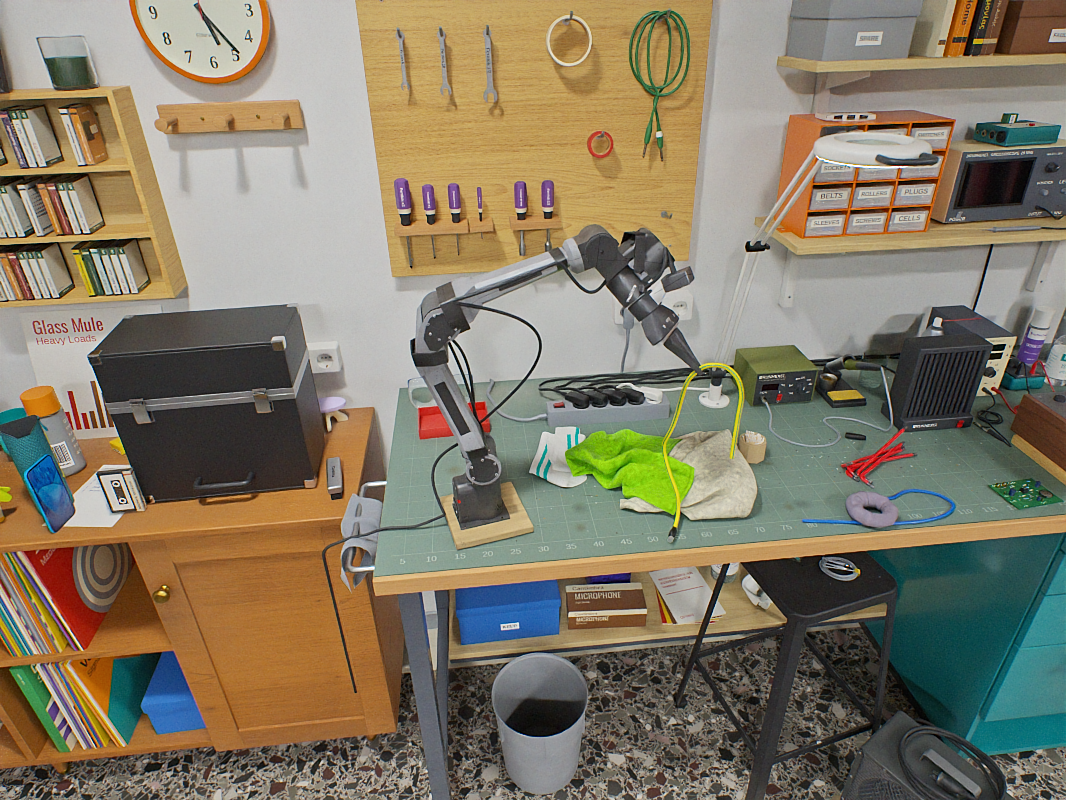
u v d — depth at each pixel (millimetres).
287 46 1365
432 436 1541
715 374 1609
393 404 1795
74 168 1359
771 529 1255
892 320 1825
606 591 1960
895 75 1513
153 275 1557
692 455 1380
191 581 1456
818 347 1843
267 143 1449
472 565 1191
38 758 1705
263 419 1375
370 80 1383
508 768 1753
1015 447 1462
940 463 1418
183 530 1365
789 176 1486
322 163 1481
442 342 1061
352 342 1696
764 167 1585
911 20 1279
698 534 1247
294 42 1362
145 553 1396
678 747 1840
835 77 1437
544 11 1354
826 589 1456
